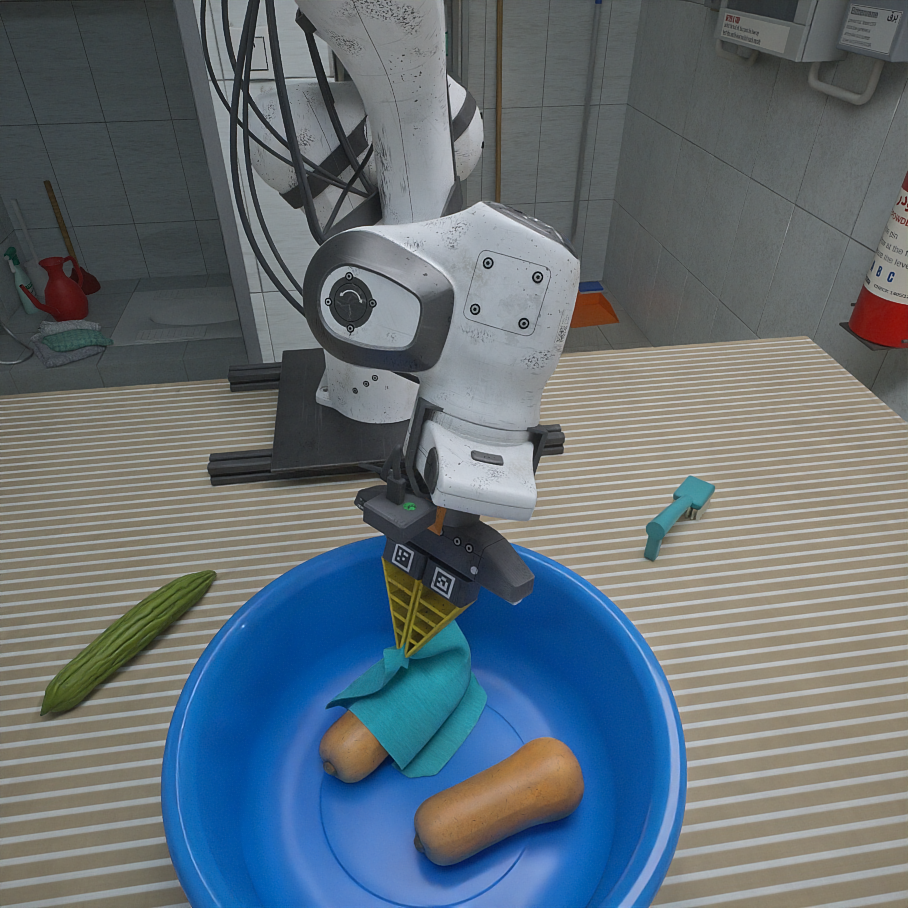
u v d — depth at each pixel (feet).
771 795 1.812
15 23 8.138
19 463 2.933
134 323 9.002
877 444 3.022
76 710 2.013
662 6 8.394
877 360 5.420
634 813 1.538
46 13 8.123
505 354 1.401
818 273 6.017
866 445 3.016
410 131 1.681
